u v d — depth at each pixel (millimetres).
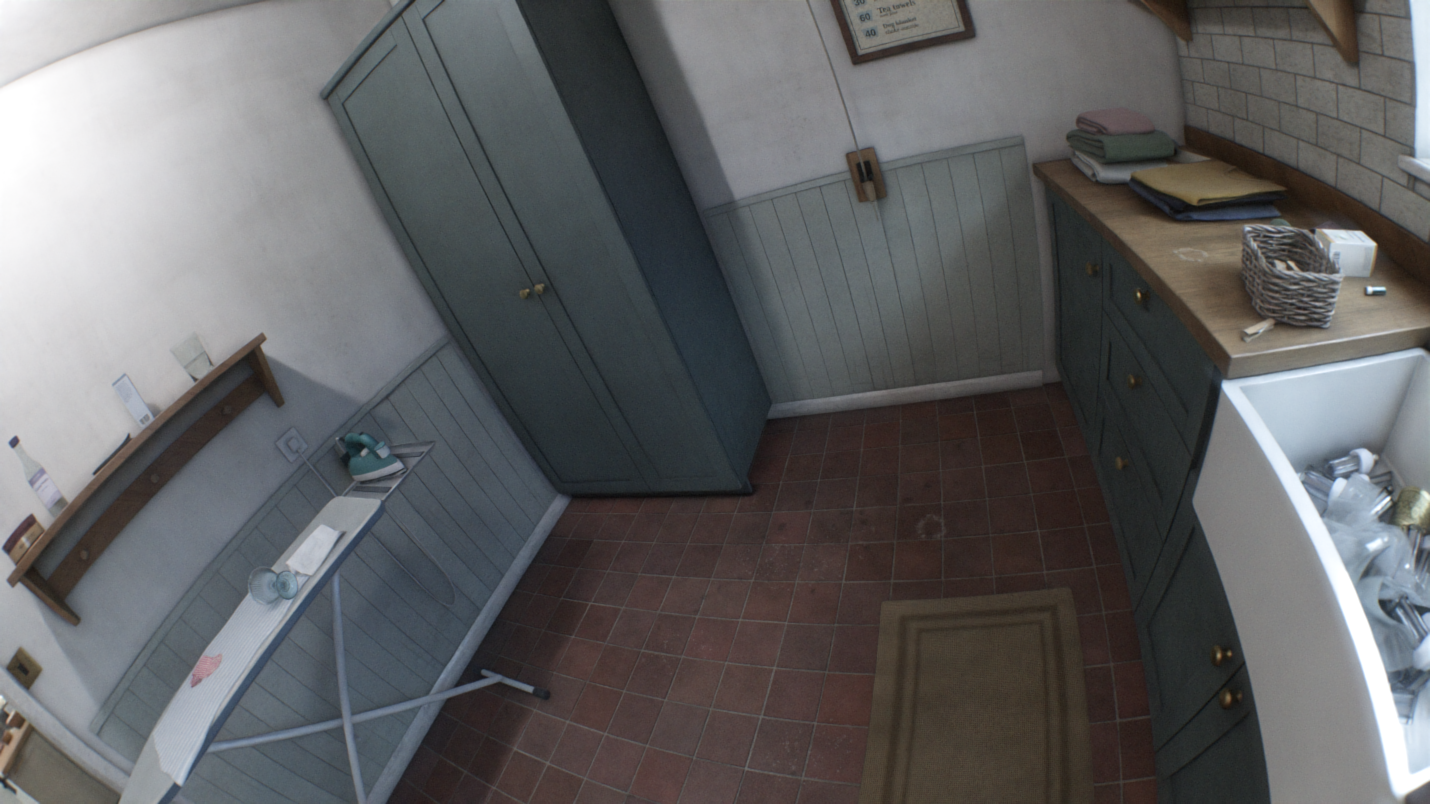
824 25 1315
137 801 401
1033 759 817
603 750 1257
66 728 399
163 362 903
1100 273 1015
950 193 1514
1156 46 943
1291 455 454
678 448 1883
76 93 523
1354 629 176
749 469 2115
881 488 1741
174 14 731
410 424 1694
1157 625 748
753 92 1523
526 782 1215
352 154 1500
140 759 509
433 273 1734
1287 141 583
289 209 1284
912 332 1877
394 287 1680
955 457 1710
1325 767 150
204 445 1005
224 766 791
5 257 421
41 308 545
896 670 1167
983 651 1101
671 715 1299
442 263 1689
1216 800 354
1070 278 1323
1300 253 445
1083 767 739
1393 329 284
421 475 1708
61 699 423
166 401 907
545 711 1432
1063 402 1676
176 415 933
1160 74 990
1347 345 341
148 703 659
